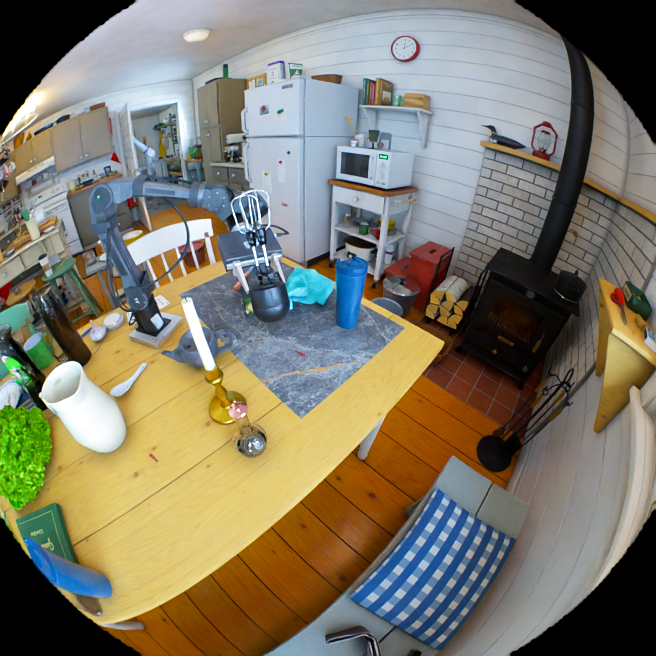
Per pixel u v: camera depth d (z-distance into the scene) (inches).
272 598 27.82
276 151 77.38
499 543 20.00
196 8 35.50
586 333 40.93
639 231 24.34
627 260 28.53
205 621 22.71
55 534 9.44
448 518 23.04
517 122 48.51
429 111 61.45
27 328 58.84
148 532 13.08
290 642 14.07
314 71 79.09
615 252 35.77
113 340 27.29
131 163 119.89
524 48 31.92
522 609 11.20
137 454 17.54
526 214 59.60
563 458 27.75
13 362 16.56
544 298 45.92
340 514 39.36
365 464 46.59
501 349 57.74
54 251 56.82
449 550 20.12
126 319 30.38
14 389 18.68
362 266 25.71
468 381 61.59
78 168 109.63
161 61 76.97
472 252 77.39
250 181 93.79
